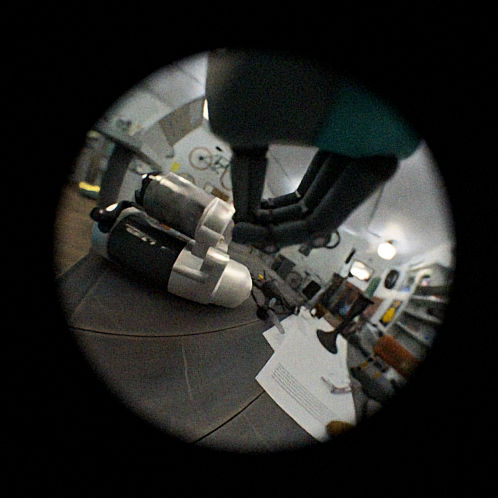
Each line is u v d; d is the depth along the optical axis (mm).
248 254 640
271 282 305
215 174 2551
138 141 95
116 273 72
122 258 68
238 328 140
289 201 69
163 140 171
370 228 1695
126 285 75
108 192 133
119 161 116
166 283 97
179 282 99
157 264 88
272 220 64
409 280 727
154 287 108
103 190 116
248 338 131
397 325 575
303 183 58
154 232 94
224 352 92
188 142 1665
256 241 55
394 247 1326
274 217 64
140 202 71
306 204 52
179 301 121
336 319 2696
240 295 137
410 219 634
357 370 94
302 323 240
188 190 85
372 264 2797
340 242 2651
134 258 74
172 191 76
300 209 56
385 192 793
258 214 63
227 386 55
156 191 69
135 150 121
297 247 3762
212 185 2668
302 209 56
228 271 137
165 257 94
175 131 180
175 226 93
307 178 54
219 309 157
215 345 95
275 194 3909
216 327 121
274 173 2540
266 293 288
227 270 137
